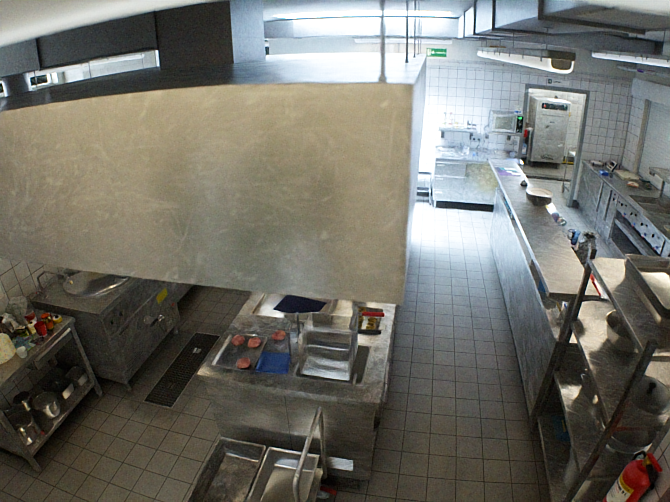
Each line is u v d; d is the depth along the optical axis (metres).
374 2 4.015
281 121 0.976
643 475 1.496
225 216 1.128
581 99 9.195
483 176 6.659
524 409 3.164
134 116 1.043
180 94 0.991
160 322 3.490
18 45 2.861
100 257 1.302
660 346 1.487
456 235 6.132
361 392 2.212
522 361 3.353
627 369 1.971
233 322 2.794
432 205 7.231
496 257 5.041
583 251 3.323
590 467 1.801
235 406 2.430
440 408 3.247
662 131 5.213
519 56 2.276
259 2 2.908
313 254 1.126
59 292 3.209
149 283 3.585
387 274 1.108
